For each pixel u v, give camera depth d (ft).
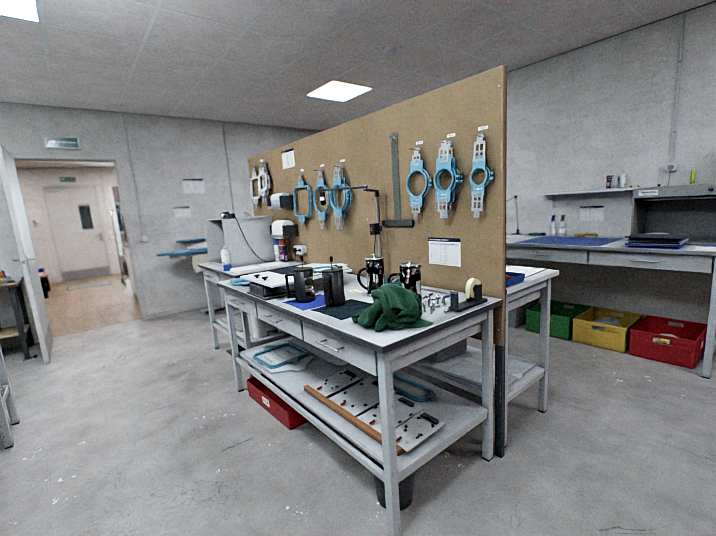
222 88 12.817
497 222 5.490
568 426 6.836
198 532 5.059
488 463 6.024
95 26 8.176
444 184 6.137
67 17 7.735
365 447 5.148
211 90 12.944
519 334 11.541
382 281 6.306
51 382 10.228
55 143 13.514
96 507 5.613
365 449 5.119
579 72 11.369
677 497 5.100
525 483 5.550
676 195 8.747
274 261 11.060
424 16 8.740
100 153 14.536
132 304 19.170
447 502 5.298
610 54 10.674
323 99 14.925
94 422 8.031
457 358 7.843
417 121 6.371
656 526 4.685
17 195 12.006
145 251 15.875
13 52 9.096
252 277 7.143
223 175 17.667
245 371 10.154
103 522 5.322
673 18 9.489
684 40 9.395
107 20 7.968
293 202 10.142
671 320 10.048
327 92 14.071
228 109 15.419
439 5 8.286
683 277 10.190
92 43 8.945
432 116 6.106
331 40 9.689
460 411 5.873
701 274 9.879
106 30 8.383
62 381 10.249
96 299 21.017
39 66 10.007
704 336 9.226
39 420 8.251
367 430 5.405
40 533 5.190
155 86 12.168
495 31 9.769
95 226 29.430
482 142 5.369
